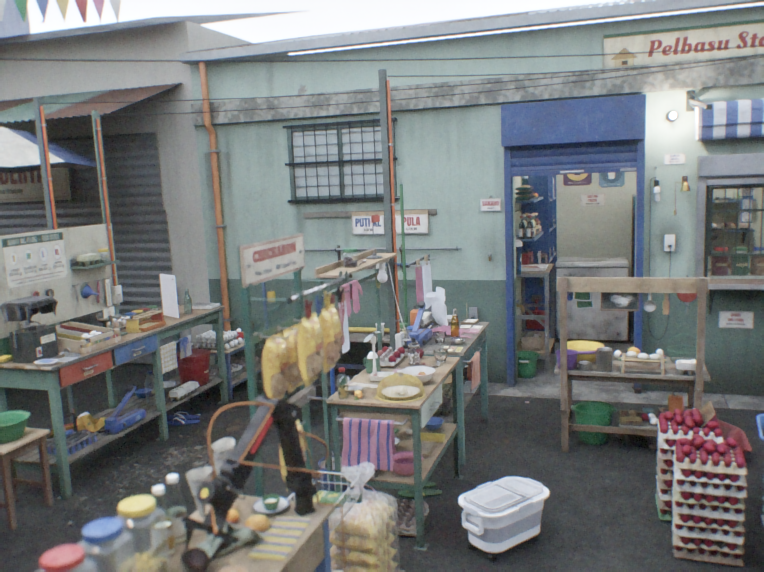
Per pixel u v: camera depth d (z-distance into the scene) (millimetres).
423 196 6116
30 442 4004
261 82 6419
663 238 5562
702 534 3266
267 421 2144
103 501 4195
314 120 6318
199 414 5683
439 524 3740
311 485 2306
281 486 4289
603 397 5658
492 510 3589
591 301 4472
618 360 4682
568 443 4754
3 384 4250
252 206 6651
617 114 5335
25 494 4340
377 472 3587
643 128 5294
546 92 5613
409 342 4431
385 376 3770
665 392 5712
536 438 4867
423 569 3322
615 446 4667
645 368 4339
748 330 5476
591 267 7291
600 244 7733
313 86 6269
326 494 2854
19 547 3698
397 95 5994
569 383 4892
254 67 6417
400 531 3618
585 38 5505
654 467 4319
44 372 4133
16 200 7411
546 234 7036
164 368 5122
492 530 3312
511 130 5598
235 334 6201
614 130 5360
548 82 5596
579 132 5441
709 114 5145
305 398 2829
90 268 5015
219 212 6698
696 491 3236
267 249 2568
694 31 5242
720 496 3203
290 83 6333
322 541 2332
